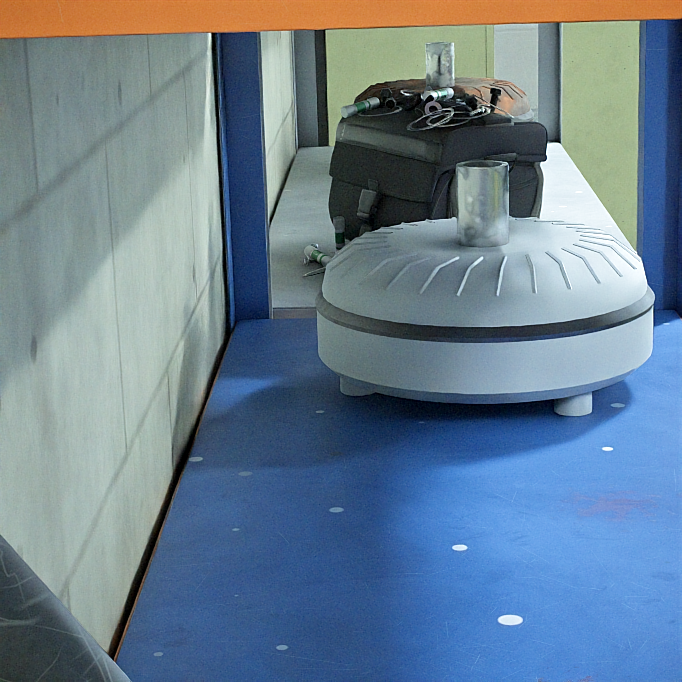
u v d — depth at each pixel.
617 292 1.369
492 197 1.422
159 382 1.227
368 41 4.025
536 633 0.981
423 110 1.942
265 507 1.199
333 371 1.538
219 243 1.663
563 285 1.342
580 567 1.075
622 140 4.049
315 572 1.080
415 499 1.205
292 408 1.430
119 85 1.078
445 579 1.063
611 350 1.364
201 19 0.485
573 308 1.340
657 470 1.249
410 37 4.016
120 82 1.082
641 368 1.516
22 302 0.786
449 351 1.333
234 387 1.497
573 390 1.356
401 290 1.351
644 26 1.698
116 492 1.031
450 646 0.968
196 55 1.505
